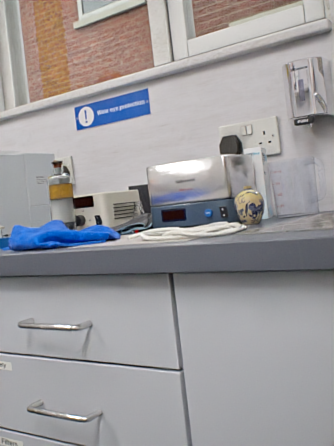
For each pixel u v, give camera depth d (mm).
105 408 870
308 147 1229
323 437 668
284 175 1265
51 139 1688
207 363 756
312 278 664
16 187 1377
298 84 1159
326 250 628
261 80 1283
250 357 718
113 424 862
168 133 1441
